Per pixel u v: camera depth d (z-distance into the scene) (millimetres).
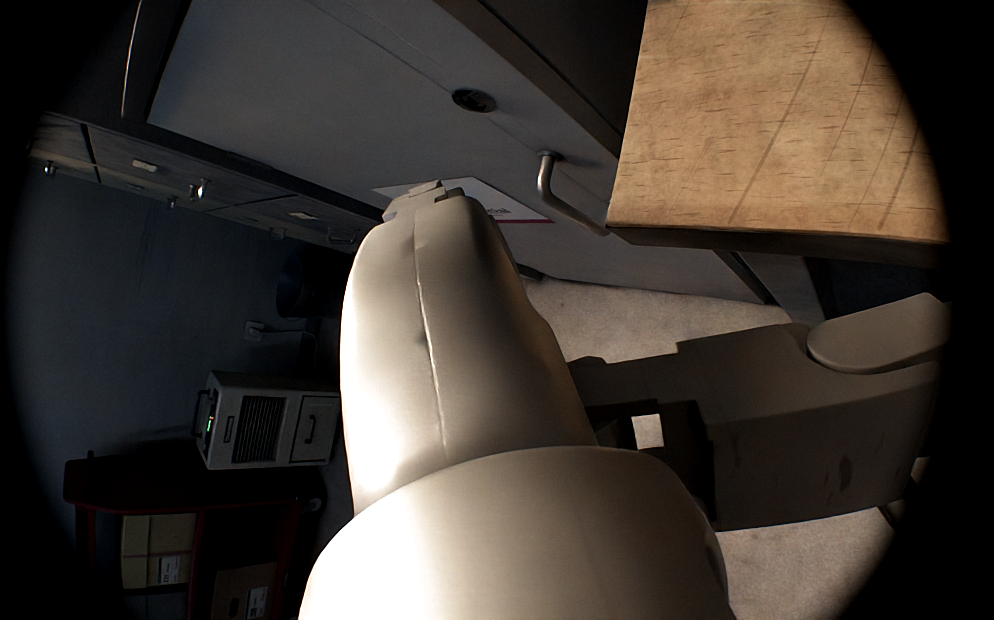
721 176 133
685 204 140
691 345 73
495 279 71
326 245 1569
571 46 250
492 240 82
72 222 1321
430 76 250
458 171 416
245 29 229
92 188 1350
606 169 328
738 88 132
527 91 242
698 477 68
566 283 1075
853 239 106
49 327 1307
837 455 55
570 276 969
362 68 255
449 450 50
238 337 1800
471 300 67
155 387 1592
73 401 1386
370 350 65
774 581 646
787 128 120
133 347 1520
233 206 1017
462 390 56
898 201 96
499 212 535
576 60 255
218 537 1658
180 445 1681
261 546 1690
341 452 1697
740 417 55
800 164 116
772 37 126
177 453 1675
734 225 128
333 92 298
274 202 810
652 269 671
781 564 646
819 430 53
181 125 446
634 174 156
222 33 237
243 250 1765
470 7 195
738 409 57
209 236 1663
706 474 68
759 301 710
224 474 1611
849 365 55
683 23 150
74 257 1342
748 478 60
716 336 72
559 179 374
